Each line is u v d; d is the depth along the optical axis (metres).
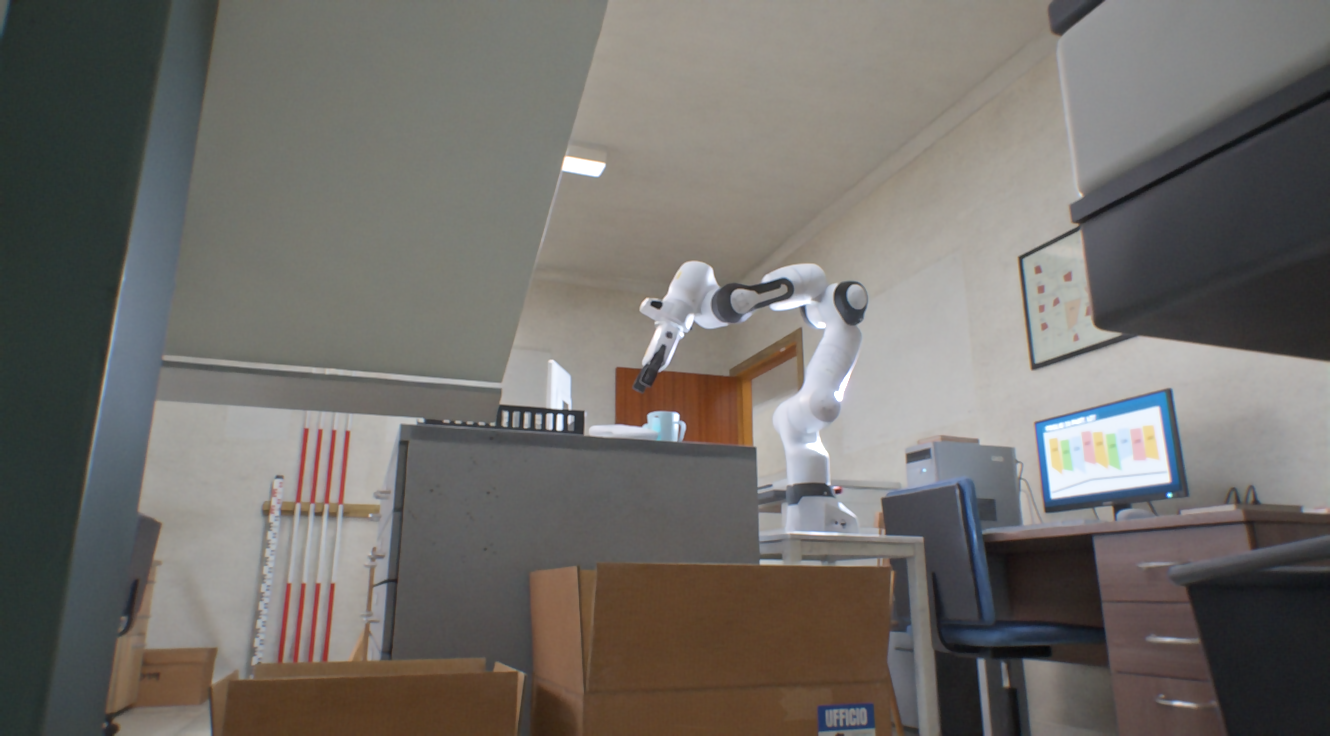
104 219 0.289
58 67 0.296
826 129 4.138
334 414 5.191
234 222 0.610
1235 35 0.413
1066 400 3.219
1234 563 0.526
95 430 0.275
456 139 0.581
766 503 4.069
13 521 0.259
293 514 4.982
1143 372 2.909
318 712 1.142
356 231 0.632
